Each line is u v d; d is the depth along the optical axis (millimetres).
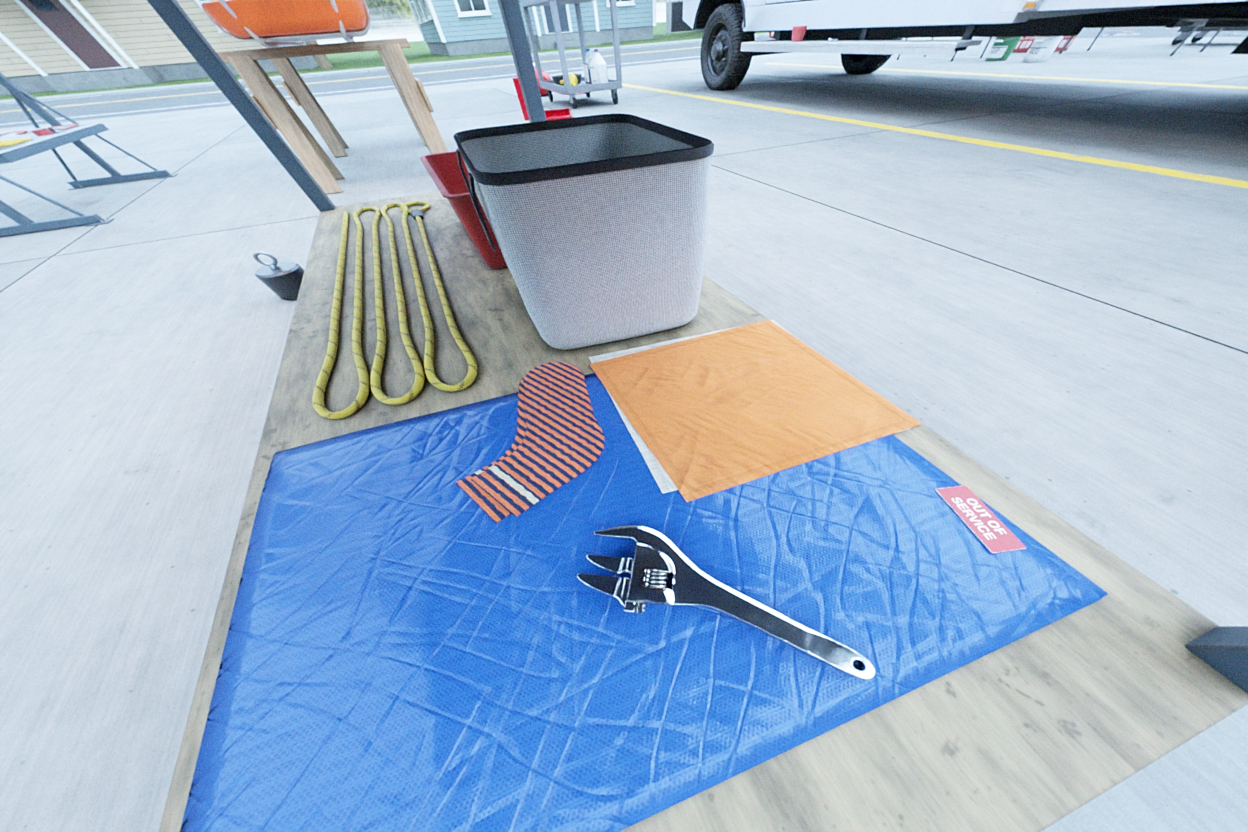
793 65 5505
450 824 220
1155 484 607
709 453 397
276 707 261
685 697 257
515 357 538
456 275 733
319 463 414
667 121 2996
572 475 385
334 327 605
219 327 1115
